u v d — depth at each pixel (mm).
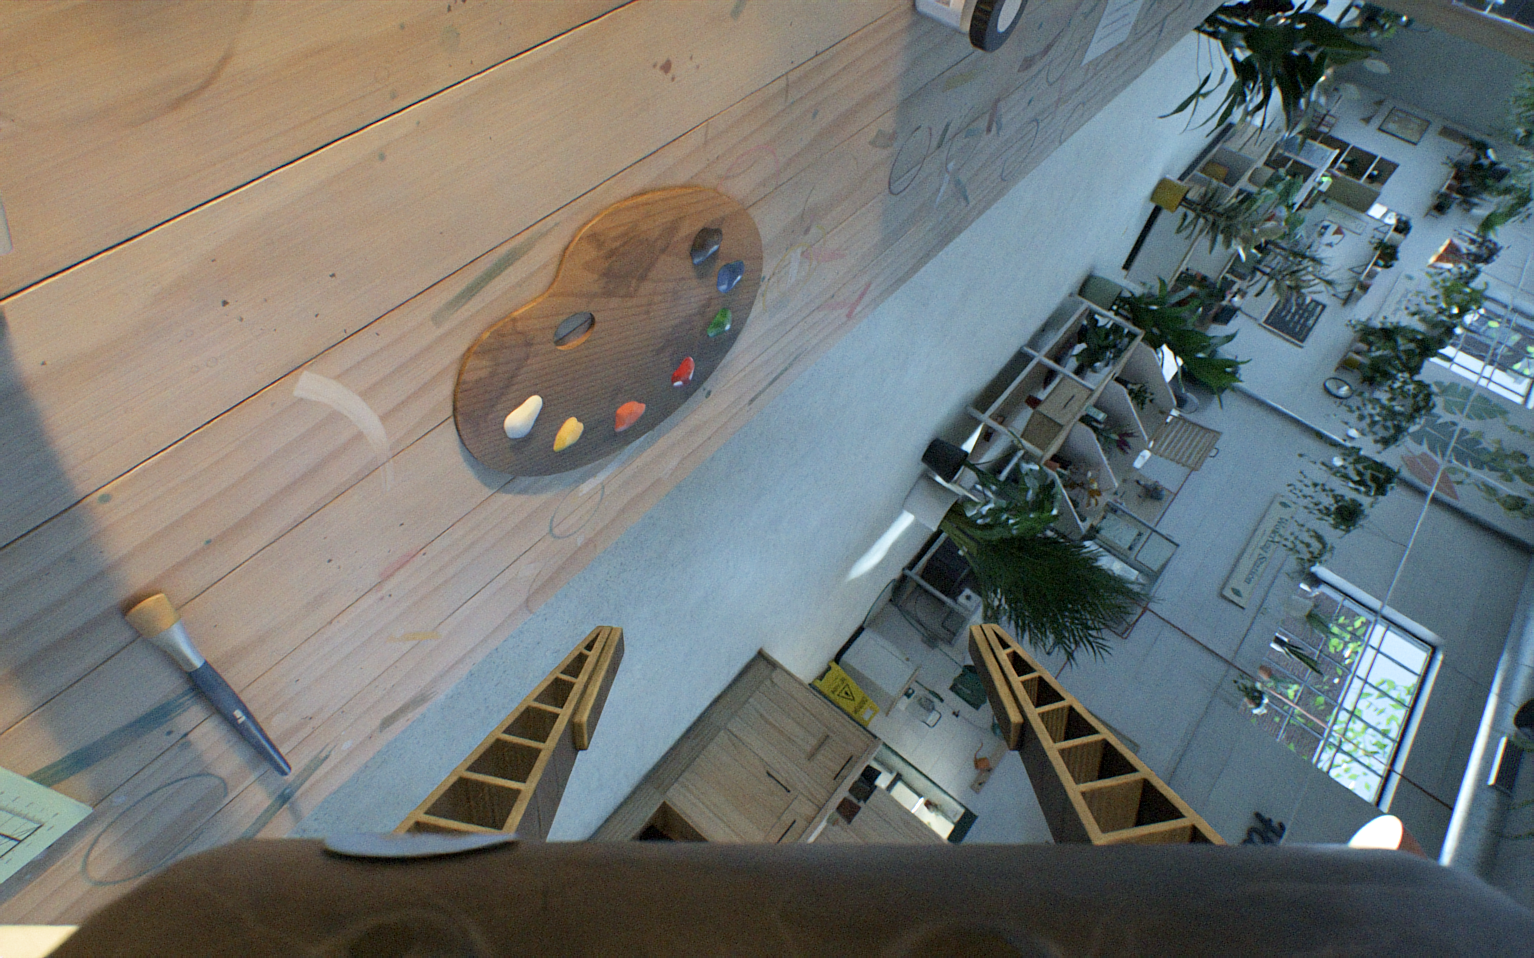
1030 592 5480
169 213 305
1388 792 7711
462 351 468
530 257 469
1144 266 7771
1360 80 14849
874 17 606
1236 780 7586
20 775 394
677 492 2765
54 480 328
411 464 488
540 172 438
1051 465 5802
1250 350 10790
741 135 561
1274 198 7765
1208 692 8054
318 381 401
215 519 400
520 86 397
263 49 299
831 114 637
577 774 3634
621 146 475
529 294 485
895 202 830
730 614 4102
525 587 682
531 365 518
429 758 2441
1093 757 121
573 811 3904
